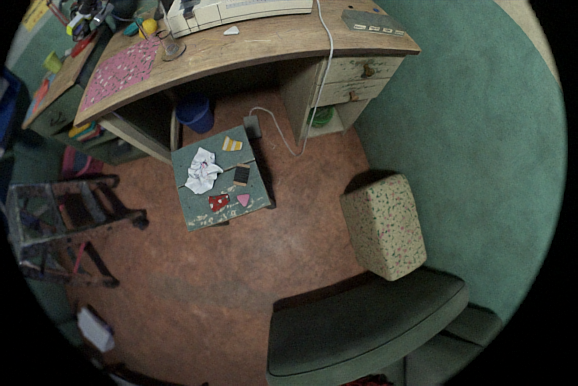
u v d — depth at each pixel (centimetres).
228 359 56.4
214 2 32.6
